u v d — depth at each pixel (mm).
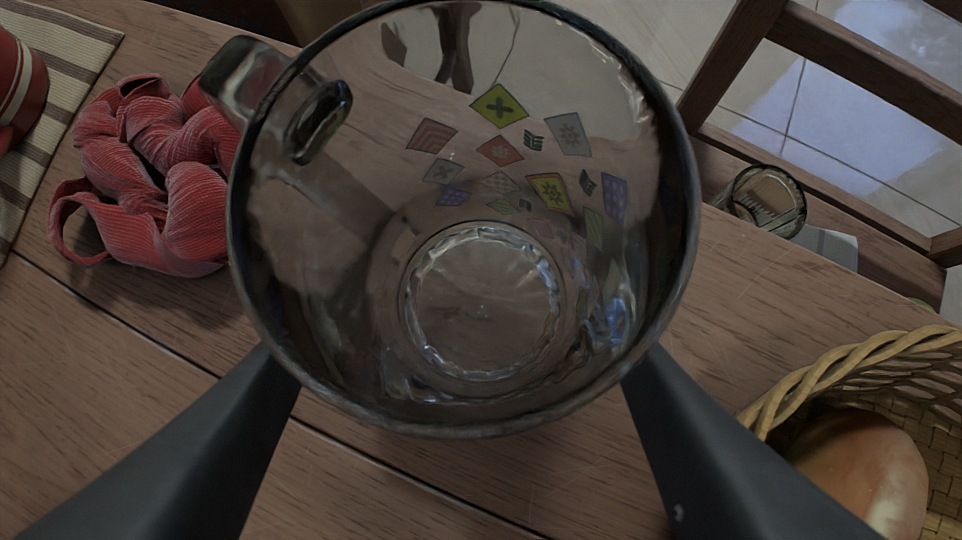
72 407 223
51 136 248
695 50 1080
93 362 227
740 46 422
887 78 377
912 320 220
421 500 212
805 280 225
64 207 212
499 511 210
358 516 211
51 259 238
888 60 364
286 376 94
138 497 54
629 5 1106
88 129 211
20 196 242
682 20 1095
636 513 208
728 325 222
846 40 368
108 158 209
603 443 214
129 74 257
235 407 73
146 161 243
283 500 213
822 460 169
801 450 179
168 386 224
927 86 360
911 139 1030
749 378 218
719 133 563
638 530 207
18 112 235
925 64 1068
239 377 80
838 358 142
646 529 207
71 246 239
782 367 218
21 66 231
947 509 198
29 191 242
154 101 215
